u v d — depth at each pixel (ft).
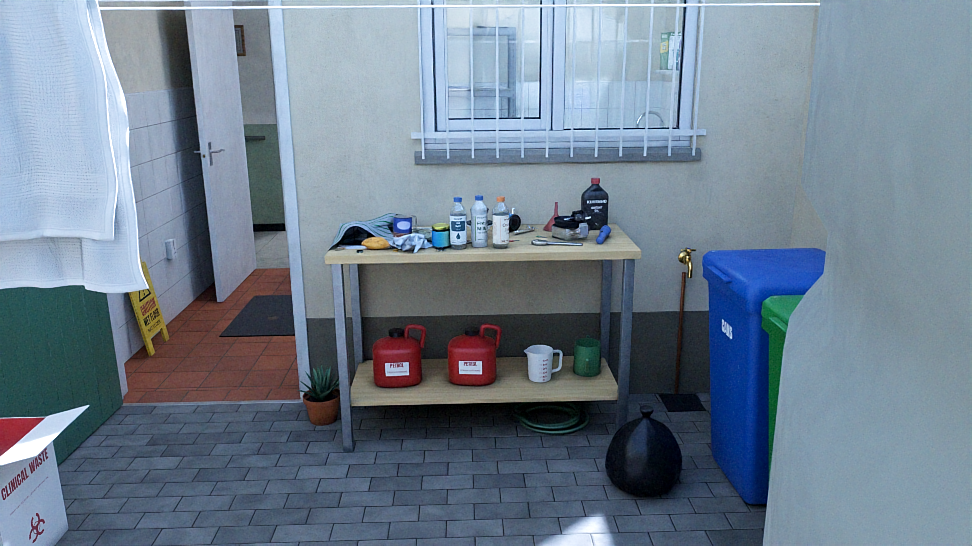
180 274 16.195
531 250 9.729
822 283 1.944
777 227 11.445
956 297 0.971
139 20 14.375
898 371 1.230
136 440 10.735
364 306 11.549
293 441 10.684
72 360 10.383
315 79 10.617
